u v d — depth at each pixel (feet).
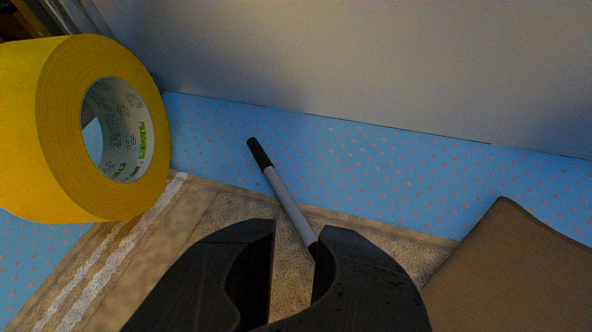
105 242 0.766
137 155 0.814
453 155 0.837
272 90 0.975
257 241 0.344
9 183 0.521
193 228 0.764
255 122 1.008
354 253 0.330
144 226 0.783
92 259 0.741
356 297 0.244
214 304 0.221
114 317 0.648
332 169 0.852
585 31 0.565
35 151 0.492
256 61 0.900
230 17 0.808
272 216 0.762
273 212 0.769
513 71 0.668
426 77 0.751
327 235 0.391
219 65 0.967
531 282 0.593
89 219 0.617
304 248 0.699
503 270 0.607
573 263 0.611
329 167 0.857
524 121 0.756
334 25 0.725
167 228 0.772
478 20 0.611
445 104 0.795
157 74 1.114
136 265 0.717
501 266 0.611
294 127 0.973
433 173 0.808
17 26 5.445
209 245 0.310
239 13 0.788
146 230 0.774
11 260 0.778
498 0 0.572
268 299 0.422
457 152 0.842
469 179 0.784
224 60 0.941
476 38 0.639
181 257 0.280
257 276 0.361
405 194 0.777
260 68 0.917
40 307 0.680
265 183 0.846
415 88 0.787
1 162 0.503
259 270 0.364
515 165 0.796
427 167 0.822
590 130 0.715
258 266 0.359
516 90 0.699
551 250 0.633
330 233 0.404
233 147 0.947
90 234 0.786
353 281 0.267
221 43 0.891
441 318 0.570
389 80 0.795
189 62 1.003
